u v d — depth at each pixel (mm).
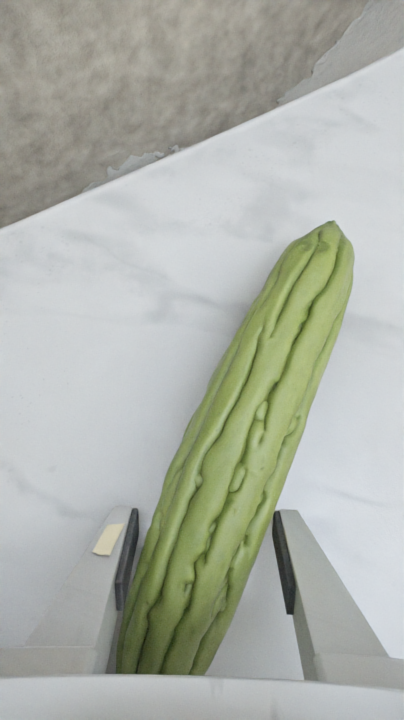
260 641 163
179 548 140
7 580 171
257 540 145
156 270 208
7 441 186
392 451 182
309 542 145
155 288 205
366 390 190
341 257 175
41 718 81
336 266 174
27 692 85
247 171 223
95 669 107
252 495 143
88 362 195
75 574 132
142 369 194
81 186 278
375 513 175
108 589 127
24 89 212
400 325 198
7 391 192
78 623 117
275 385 156
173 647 138
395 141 227
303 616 121
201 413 158
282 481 152
